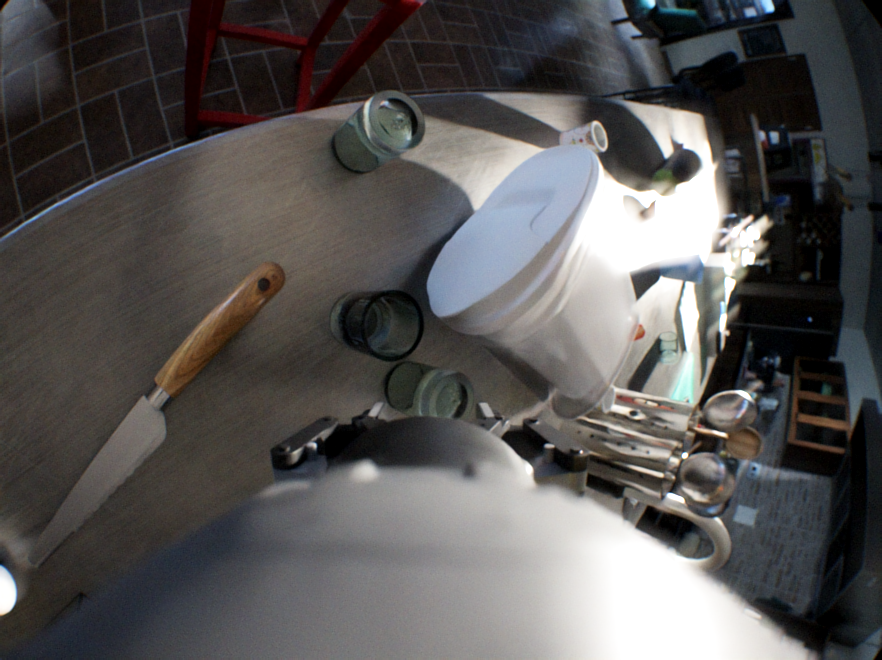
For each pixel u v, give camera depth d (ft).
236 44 2.792
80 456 0.543
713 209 3.942
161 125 2.546
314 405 0.918
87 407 0.558
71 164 2.035
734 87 7.004
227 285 0.752
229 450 0.783
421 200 1.055
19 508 0.417
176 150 0.626
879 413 4.070
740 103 10.123
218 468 0.766
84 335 0.549
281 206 0.807
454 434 0.304
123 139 2.331
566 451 0.455
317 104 2.560
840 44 4.827
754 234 3.643
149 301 0.642
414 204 1.042
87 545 0.532
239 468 0.800
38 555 0.415
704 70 4.963
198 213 0.686
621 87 8.280
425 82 4.359
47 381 0.492
